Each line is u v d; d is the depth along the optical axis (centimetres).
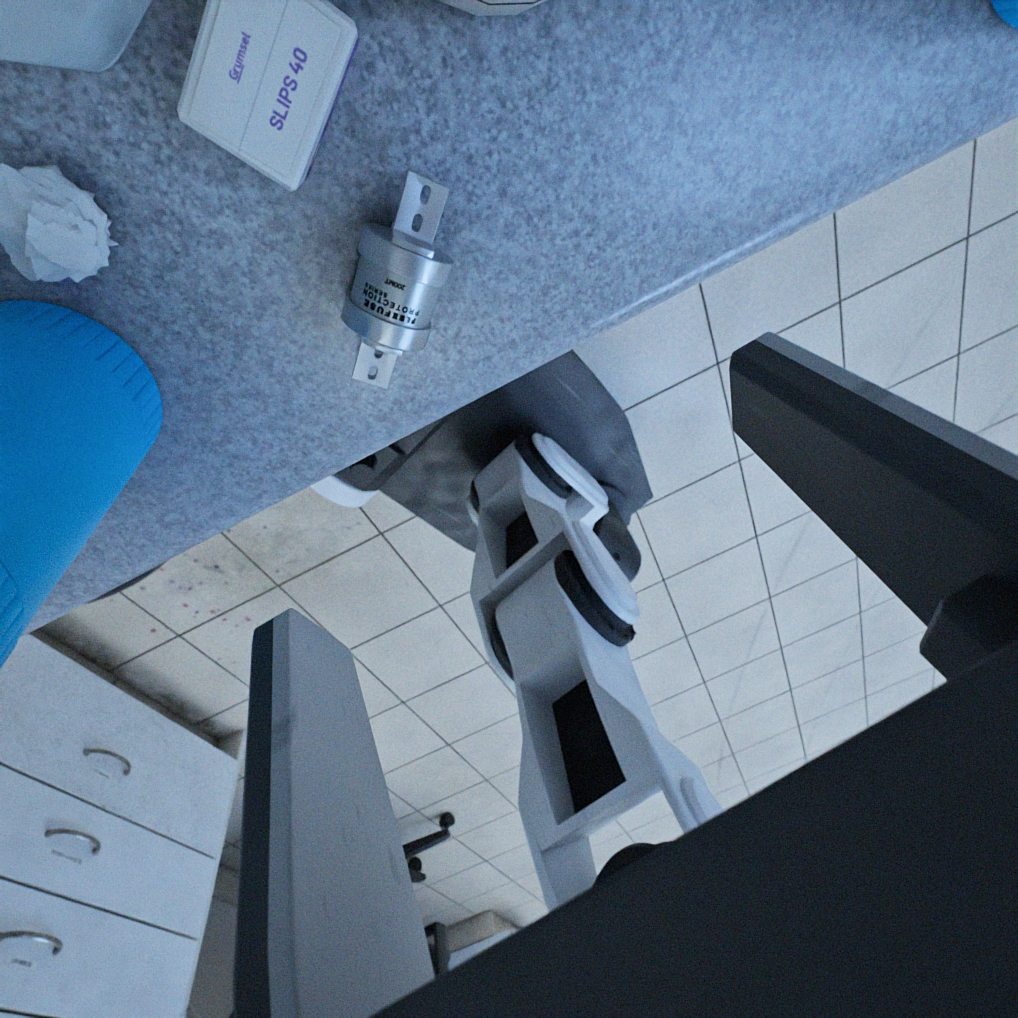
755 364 9.3
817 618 192.7
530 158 17.9
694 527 156.1
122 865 115.3
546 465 95.0
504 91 16.8
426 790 205.8
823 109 18.8
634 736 49.7
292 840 6.7
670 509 150.5
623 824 254.5
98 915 107.1
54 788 110.8
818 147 19.4
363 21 15.3
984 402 150.9
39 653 119.0
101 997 101.6
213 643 145.6
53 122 15.2
